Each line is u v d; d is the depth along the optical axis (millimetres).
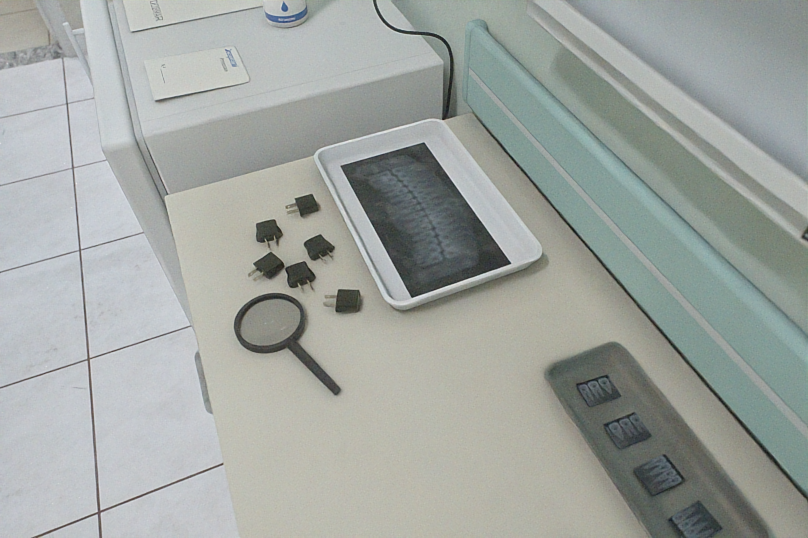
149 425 1550
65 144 2342
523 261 798
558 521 609
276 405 703
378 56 1074
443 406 696
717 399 692
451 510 619
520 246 849
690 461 643
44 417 1576
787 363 554
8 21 3002
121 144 940
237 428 686
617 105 715
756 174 462
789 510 611
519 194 928
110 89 1035
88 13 1217
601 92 735
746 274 611
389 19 1161
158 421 1556
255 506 628
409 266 832
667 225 647
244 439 677
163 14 1187
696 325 652
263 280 830
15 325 1775
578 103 786
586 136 744
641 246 698
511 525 607
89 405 1594
